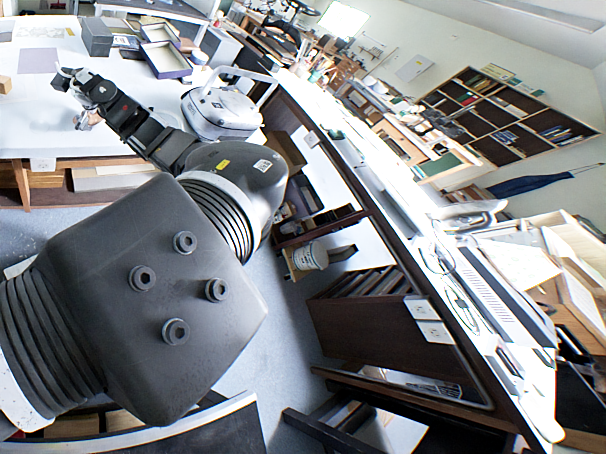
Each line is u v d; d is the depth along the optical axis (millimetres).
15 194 1263
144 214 97
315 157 1469
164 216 95
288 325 635
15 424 51
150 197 102
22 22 1308
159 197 102
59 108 751
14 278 127
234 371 574
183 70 817
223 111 555
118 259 84
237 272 71
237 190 117
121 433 312
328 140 643
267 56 1046
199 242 84
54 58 974
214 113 561
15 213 1325
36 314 89
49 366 69
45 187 1290
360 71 1982
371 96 1114
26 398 58
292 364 481
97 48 946
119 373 56
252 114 551
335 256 656
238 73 493
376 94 1065
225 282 66
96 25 969
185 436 236
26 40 1115
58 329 81
